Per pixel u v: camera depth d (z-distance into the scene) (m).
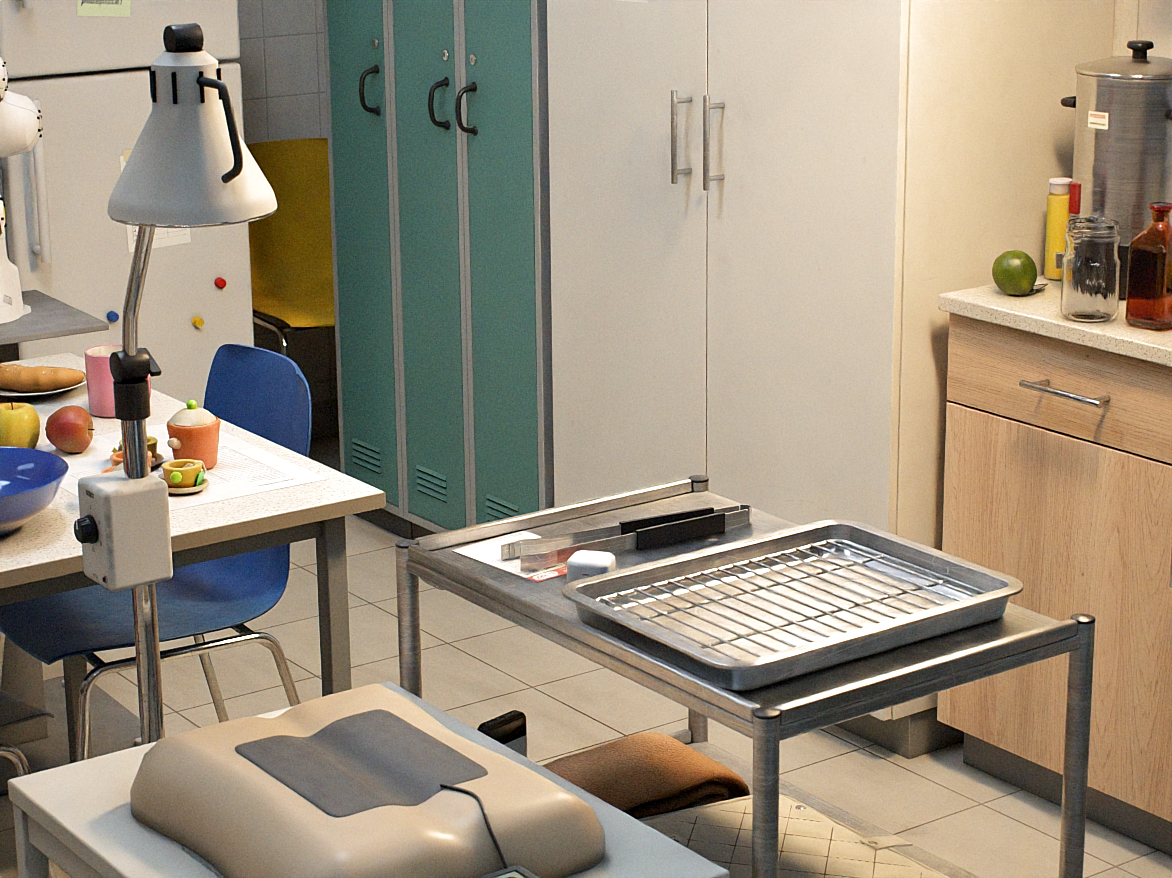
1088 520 3.821
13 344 4.165
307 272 6.054
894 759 4.264
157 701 2.823
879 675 2.285
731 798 2.821
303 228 6.058
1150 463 3.695
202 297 5.330
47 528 3.133
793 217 4.165
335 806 2.186
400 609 2.703
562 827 2.204
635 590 2.509
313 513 3.218
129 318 2.694
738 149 4.256
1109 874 3.817
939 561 2.563
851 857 2.621
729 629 2.389
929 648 2.397
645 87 4.446
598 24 4.532
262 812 2.195
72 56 5.033
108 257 5.177
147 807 2.313
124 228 5.185
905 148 3.938
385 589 5.168
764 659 2.275
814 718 2.232
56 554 3.029
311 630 4.928
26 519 3.079
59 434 3.435
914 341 4.038
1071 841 2.489
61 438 3.436
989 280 4.112
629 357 4.628
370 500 3.267
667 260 4.479
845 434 4.148
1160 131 3.839
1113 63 3.872
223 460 3.428
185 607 3.761
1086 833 3.963
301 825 2.153
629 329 4.613
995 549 4.005
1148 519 3.717
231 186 2.468
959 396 4.014
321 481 3.326
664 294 4.504
